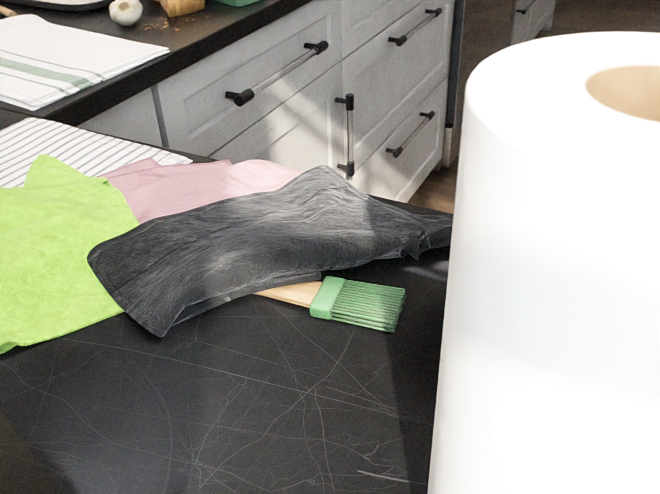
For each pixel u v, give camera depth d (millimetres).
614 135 142
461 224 178
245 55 1083
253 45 1096
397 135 1856
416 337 415
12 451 352
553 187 139
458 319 192
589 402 162
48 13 1071
